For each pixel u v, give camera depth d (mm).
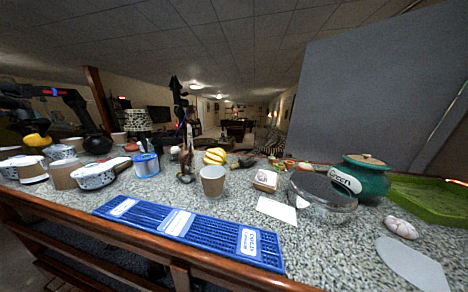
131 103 3092
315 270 241
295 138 1177
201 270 272
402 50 677
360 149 887
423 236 315
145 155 583
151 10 944
